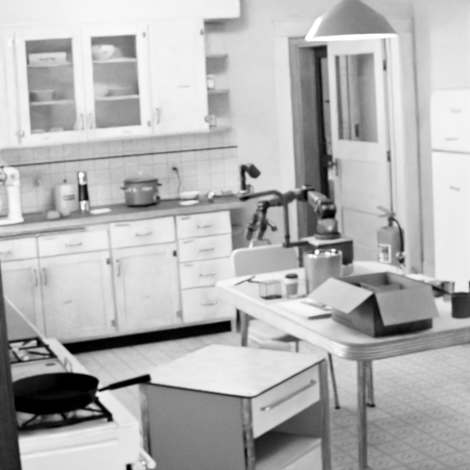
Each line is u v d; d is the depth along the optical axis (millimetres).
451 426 5139
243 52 7756
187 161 7675
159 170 7601
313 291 4249
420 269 8507
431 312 3990
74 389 2864
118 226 6889
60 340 6821
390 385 5891
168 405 3144
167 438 3166
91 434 2622
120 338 7065
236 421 3017
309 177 10512
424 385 5847
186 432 3122
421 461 4701
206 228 7124
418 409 5439
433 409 5421
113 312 6959
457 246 6753
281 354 3385
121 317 6963
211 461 3088
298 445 3306
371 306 3968
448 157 6745
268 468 3122
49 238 6722
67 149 7329
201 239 7119
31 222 6726
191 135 7665
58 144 7300
